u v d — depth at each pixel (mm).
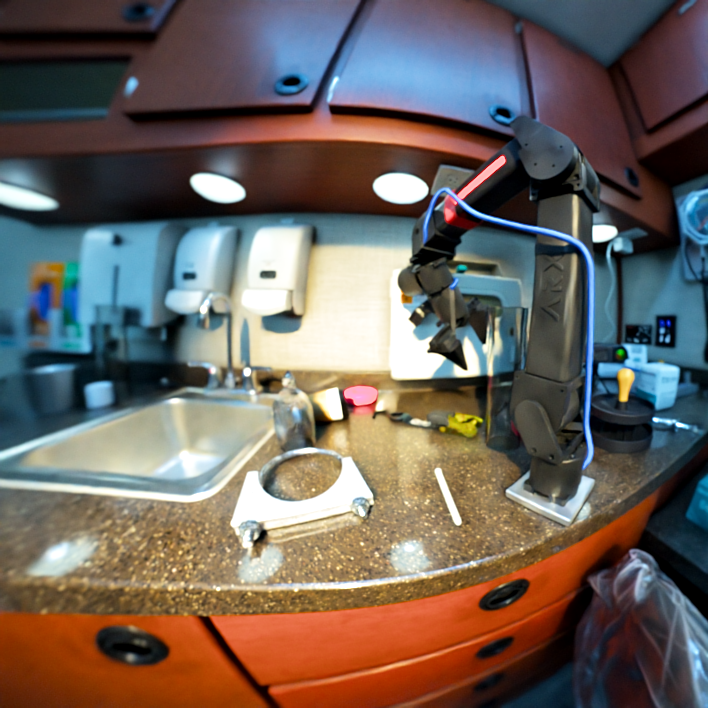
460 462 296
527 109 400
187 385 367
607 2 309
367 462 273
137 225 263
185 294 322
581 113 435
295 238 444
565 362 201
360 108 273
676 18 260
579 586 216
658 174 580
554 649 212
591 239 216
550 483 198
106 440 136
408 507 199
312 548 121
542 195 220
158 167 188
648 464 247
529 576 166
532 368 224
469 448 337
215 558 79
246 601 68
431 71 303
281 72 209
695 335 600
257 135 226
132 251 251
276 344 504
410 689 115
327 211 533
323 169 349
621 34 392
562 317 202
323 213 539
